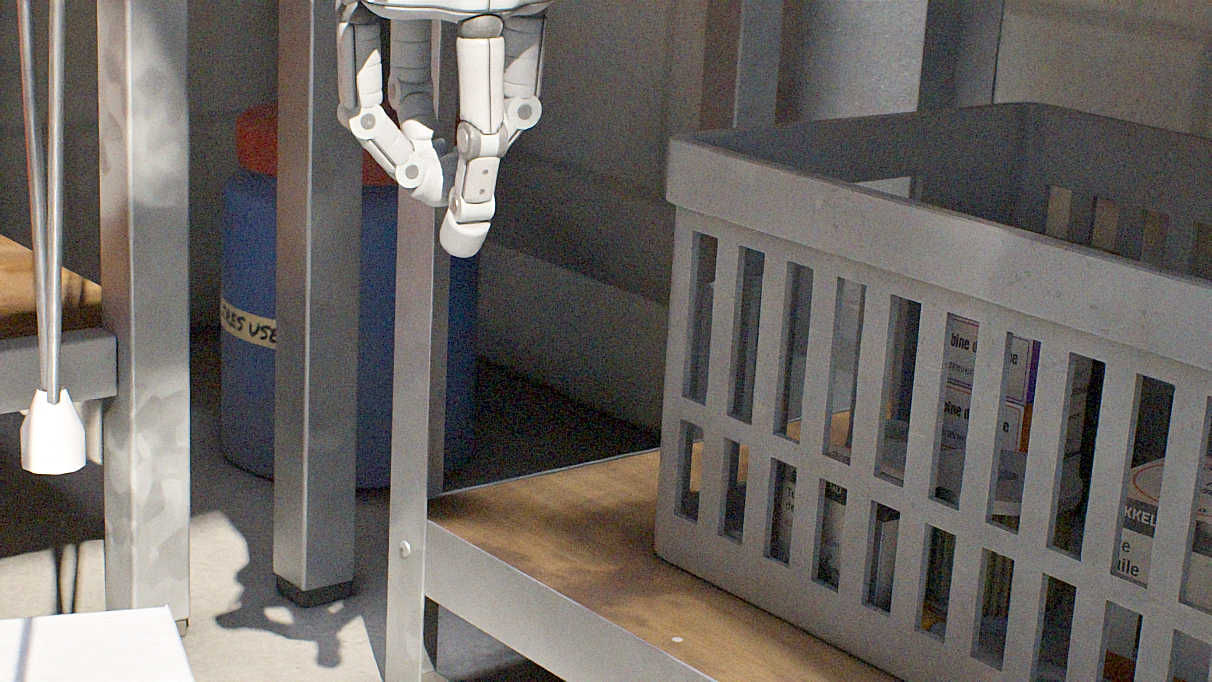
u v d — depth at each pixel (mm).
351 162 1302
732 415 1101
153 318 1244
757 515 1093
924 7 1444
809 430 1053
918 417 992
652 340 1729
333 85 1280
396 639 1240
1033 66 1377
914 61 1459
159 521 1283
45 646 982
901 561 1014
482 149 780
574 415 1787
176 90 1215
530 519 1213
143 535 1279
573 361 1819
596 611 1091
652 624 1078
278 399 1354
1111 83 1330
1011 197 1283
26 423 904
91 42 1840
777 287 1057
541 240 1831
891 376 1469
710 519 1123
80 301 1310
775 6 1489
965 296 958
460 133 784
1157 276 865
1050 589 1081
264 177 1562
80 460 913
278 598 1385
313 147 1282
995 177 1268
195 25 1898
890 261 984
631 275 1739
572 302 1808
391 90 847
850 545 1041
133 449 1259
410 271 1173
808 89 1545
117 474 1279
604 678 1085
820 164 1173
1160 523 889
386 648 1251
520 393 1839
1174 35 1287
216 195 1957
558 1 1765
